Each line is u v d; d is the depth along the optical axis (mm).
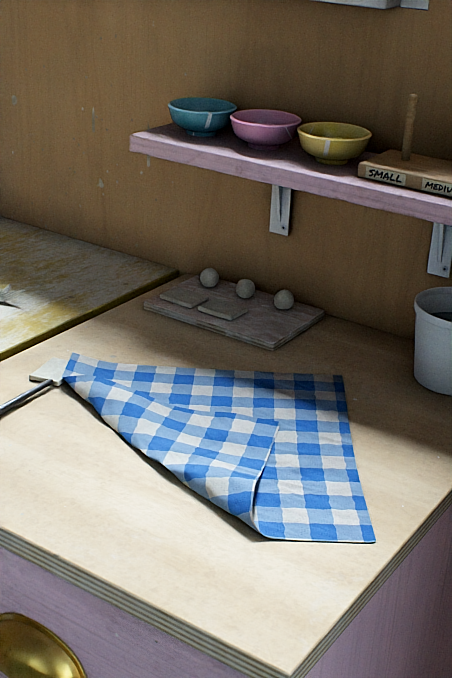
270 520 743
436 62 933
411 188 885
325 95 1011
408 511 764
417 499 779
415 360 956
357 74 983
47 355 975
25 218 1324
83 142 1219
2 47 1240
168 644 669
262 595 668
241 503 737
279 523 740
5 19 1221
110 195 1224
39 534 716
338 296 1086
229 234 1141
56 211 1286
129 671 705
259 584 678
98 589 682
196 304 1077
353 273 1065
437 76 937
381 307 1060
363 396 929
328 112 1015
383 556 712
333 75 998
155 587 670
